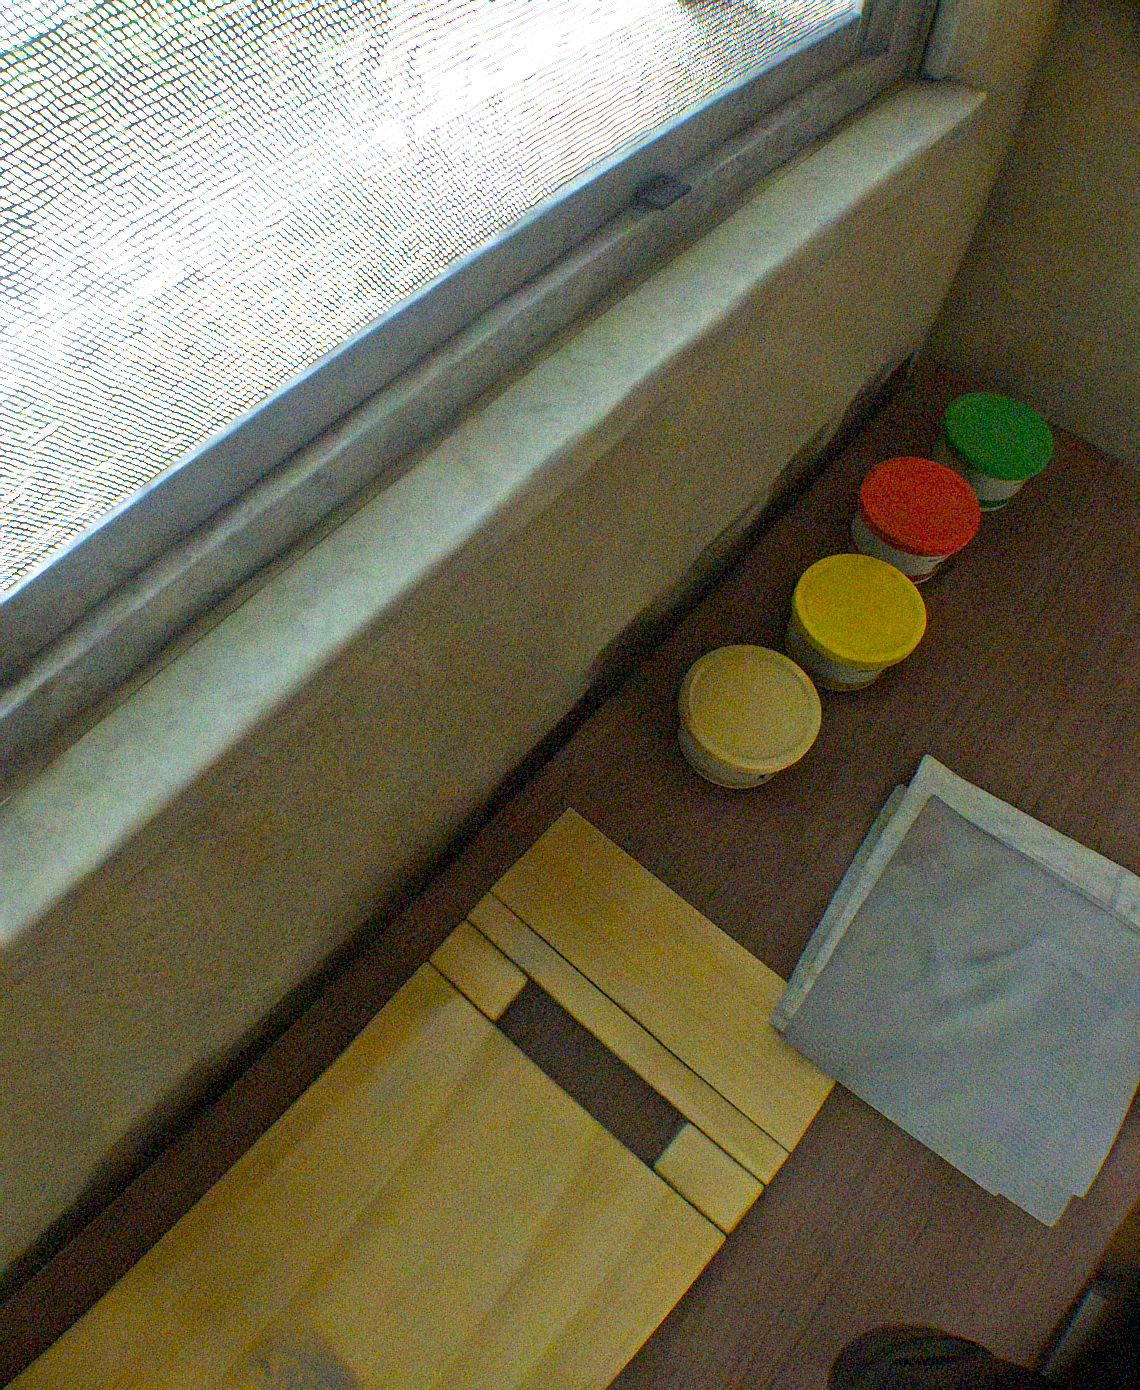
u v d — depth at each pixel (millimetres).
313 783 314
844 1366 320
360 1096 404
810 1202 377
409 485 234
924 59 326
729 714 458
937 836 442
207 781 200
